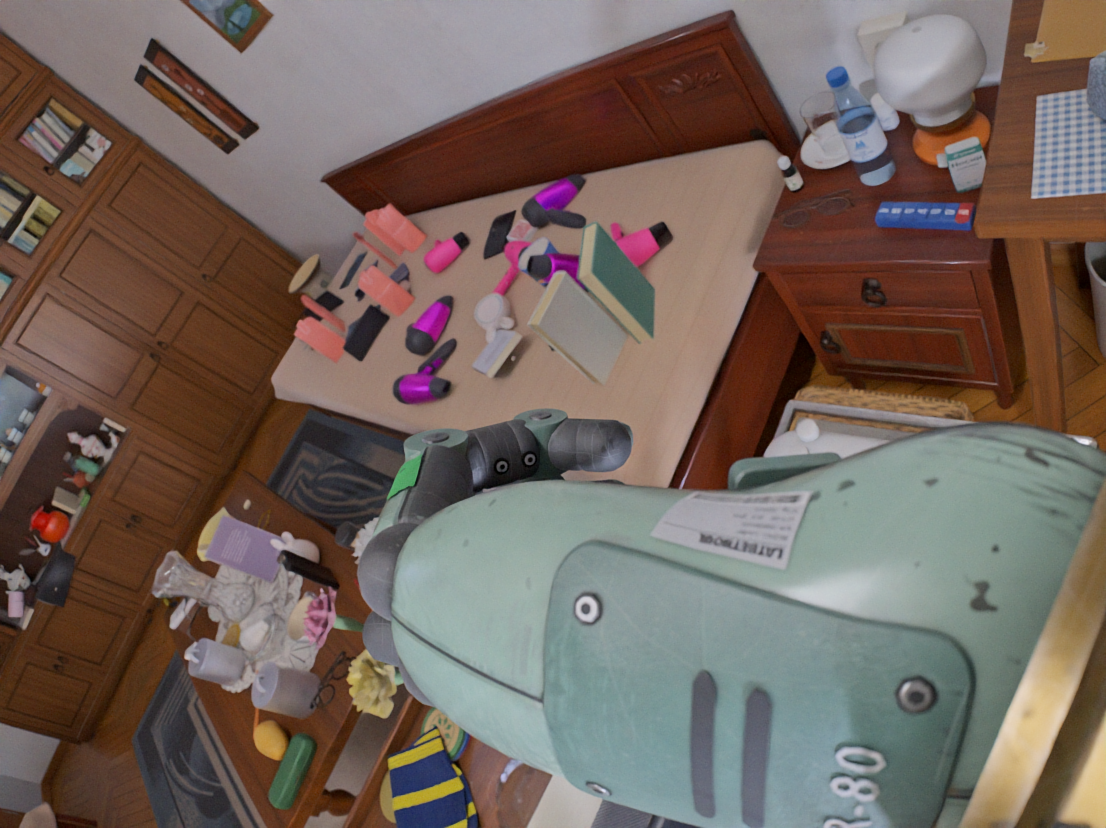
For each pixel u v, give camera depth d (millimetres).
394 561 87
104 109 2948
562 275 1084
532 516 73
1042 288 640
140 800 2489
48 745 3320
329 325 2275
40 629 2951
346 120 2077
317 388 2054
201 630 1801
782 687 51
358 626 596
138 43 2159
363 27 1591
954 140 903
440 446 125
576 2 1238
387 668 515
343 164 2390
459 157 1899
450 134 1805
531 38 1388
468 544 76
